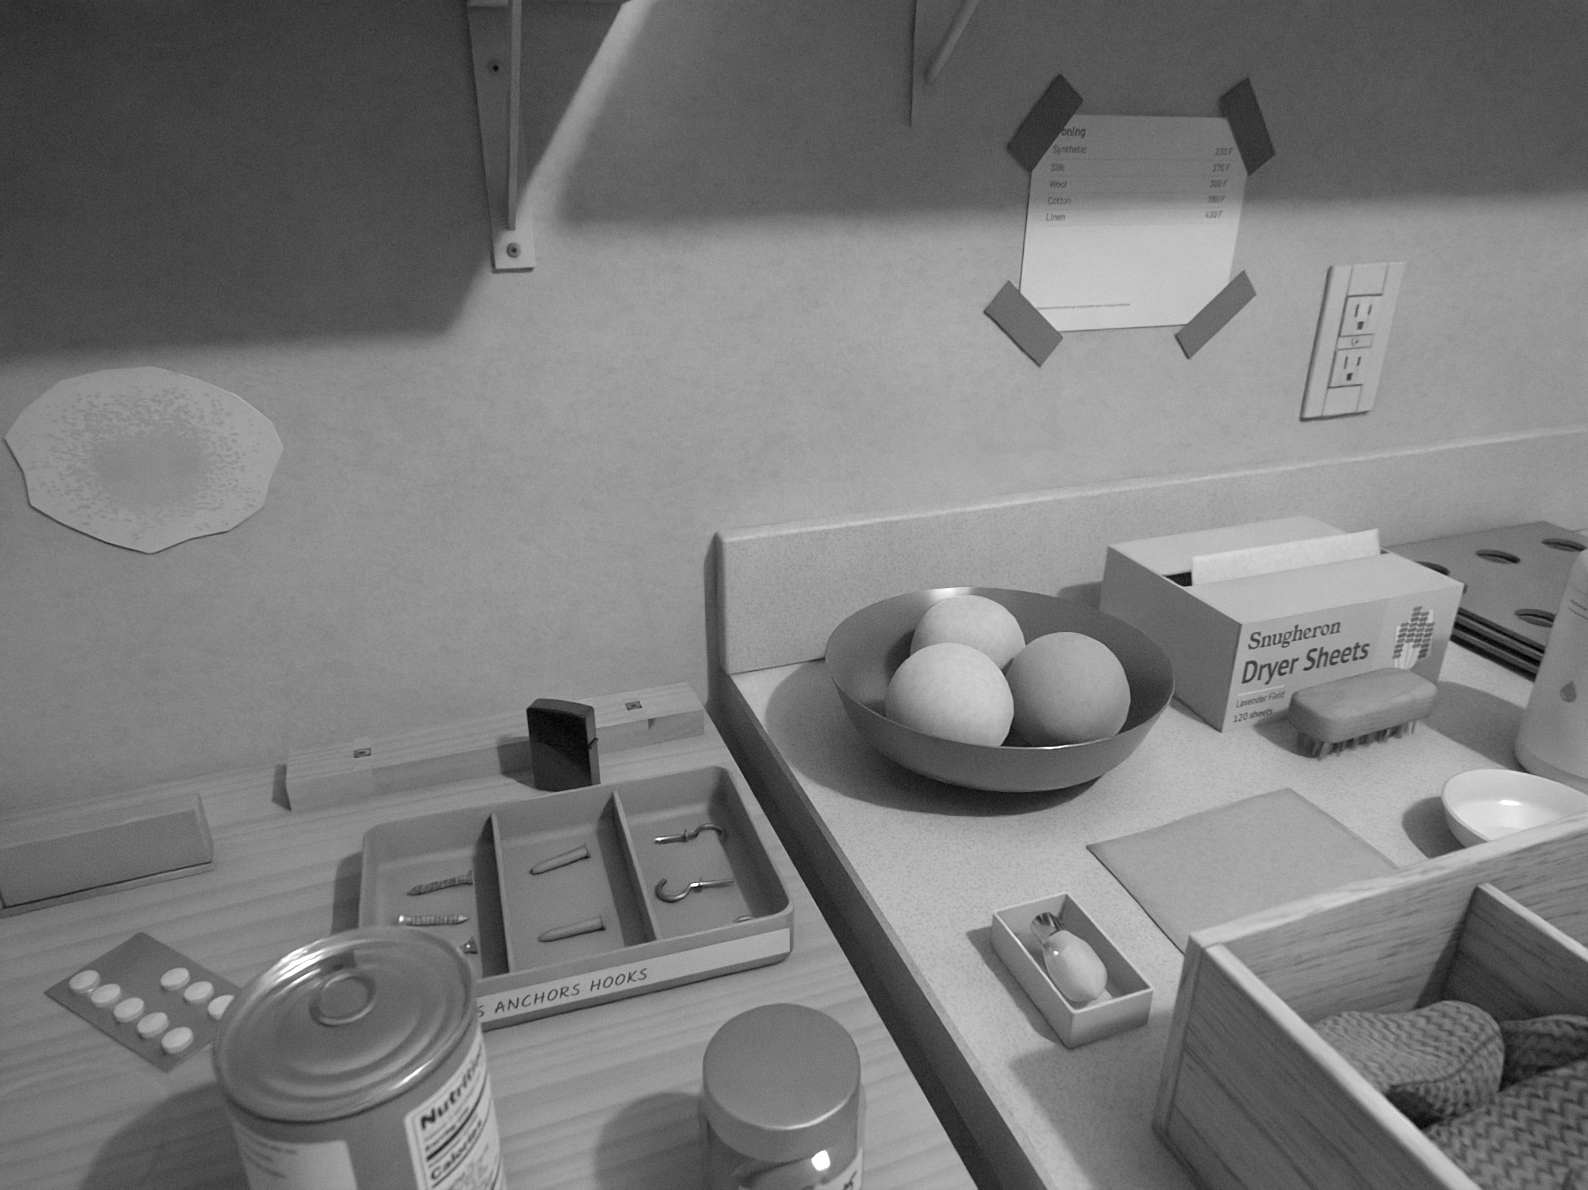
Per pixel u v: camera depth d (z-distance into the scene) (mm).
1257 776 626
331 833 591
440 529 646
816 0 604
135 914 531
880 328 694
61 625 595
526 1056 453
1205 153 725
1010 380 743
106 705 619
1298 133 746
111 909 535
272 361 580
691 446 681
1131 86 690
